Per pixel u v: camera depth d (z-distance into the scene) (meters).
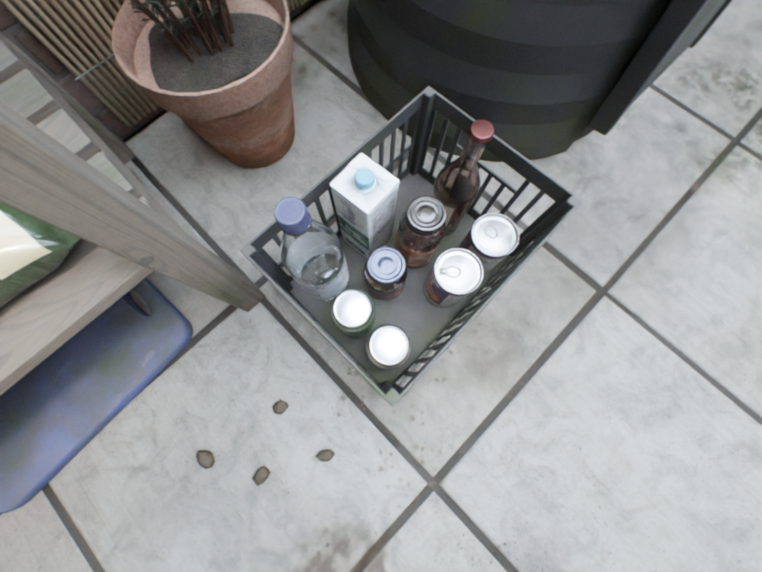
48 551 0.504
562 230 0.621
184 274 0.379
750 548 0.488
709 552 0.488
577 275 0.601
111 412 0.529
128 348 0.551
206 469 0.528
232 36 0.486
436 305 0.579
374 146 0.468
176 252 0.343
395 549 0.496
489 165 0.660
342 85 0.718
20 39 0.483
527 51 0.461
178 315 0.568
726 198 0.632
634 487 0.511
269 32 0.492
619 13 0.418
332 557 0.495
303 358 0.571
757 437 0.525
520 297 0.591
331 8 0.774
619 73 0.508
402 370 0.555
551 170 0.654
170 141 0.688
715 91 0.695
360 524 0.505
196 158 0.677
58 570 0.498
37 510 0.519
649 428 0.531
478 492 0.512
